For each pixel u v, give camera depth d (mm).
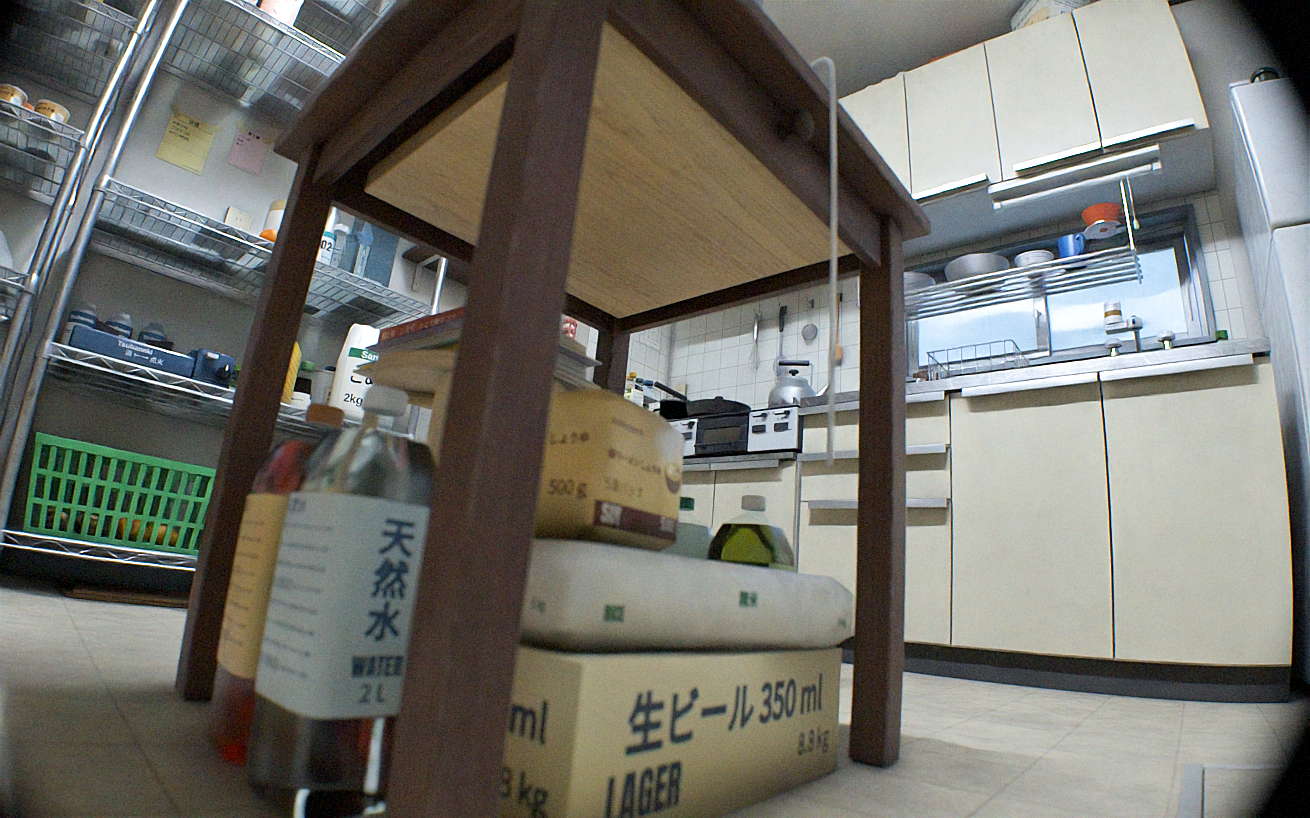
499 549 339
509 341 358
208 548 657
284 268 742
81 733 455
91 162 1528
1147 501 1370
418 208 821
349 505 427
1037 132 1913
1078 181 1844
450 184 762
